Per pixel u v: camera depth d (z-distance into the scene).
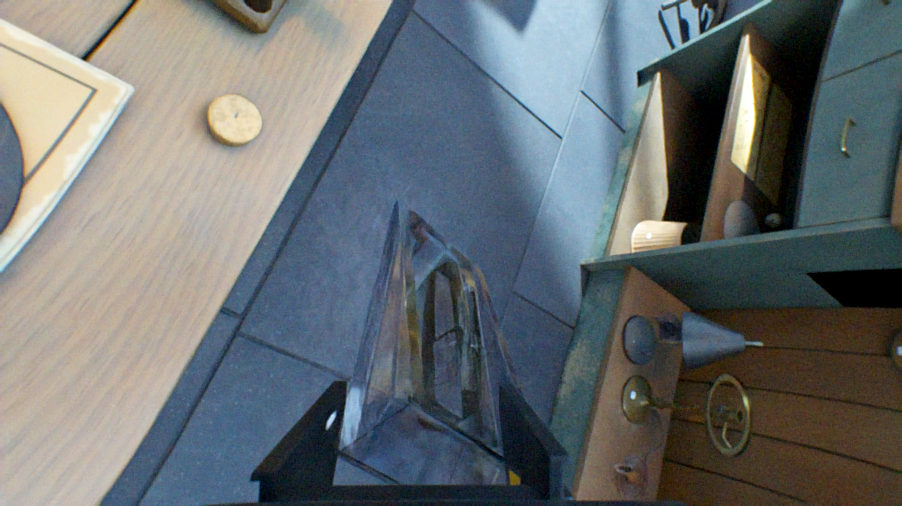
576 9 1.823
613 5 1.950
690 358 1.181
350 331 1.197
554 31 1.741
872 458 1.163
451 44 1.486
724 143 1.469
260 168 0.392
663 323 1.551
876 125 1.129
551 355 1.548
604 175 1.798
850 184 1.097
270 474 0.092
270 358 1.089
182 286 0.352
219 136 0.363
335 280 1.192
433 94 1.421
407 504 0.084
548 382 1.527
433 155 1.395
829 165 1.153
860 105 1.179
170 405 0.978
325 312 1.169
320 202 1.196
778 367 1.370
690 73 1.900
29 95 0.308
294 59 0.419
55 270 0.318
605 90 1.859
